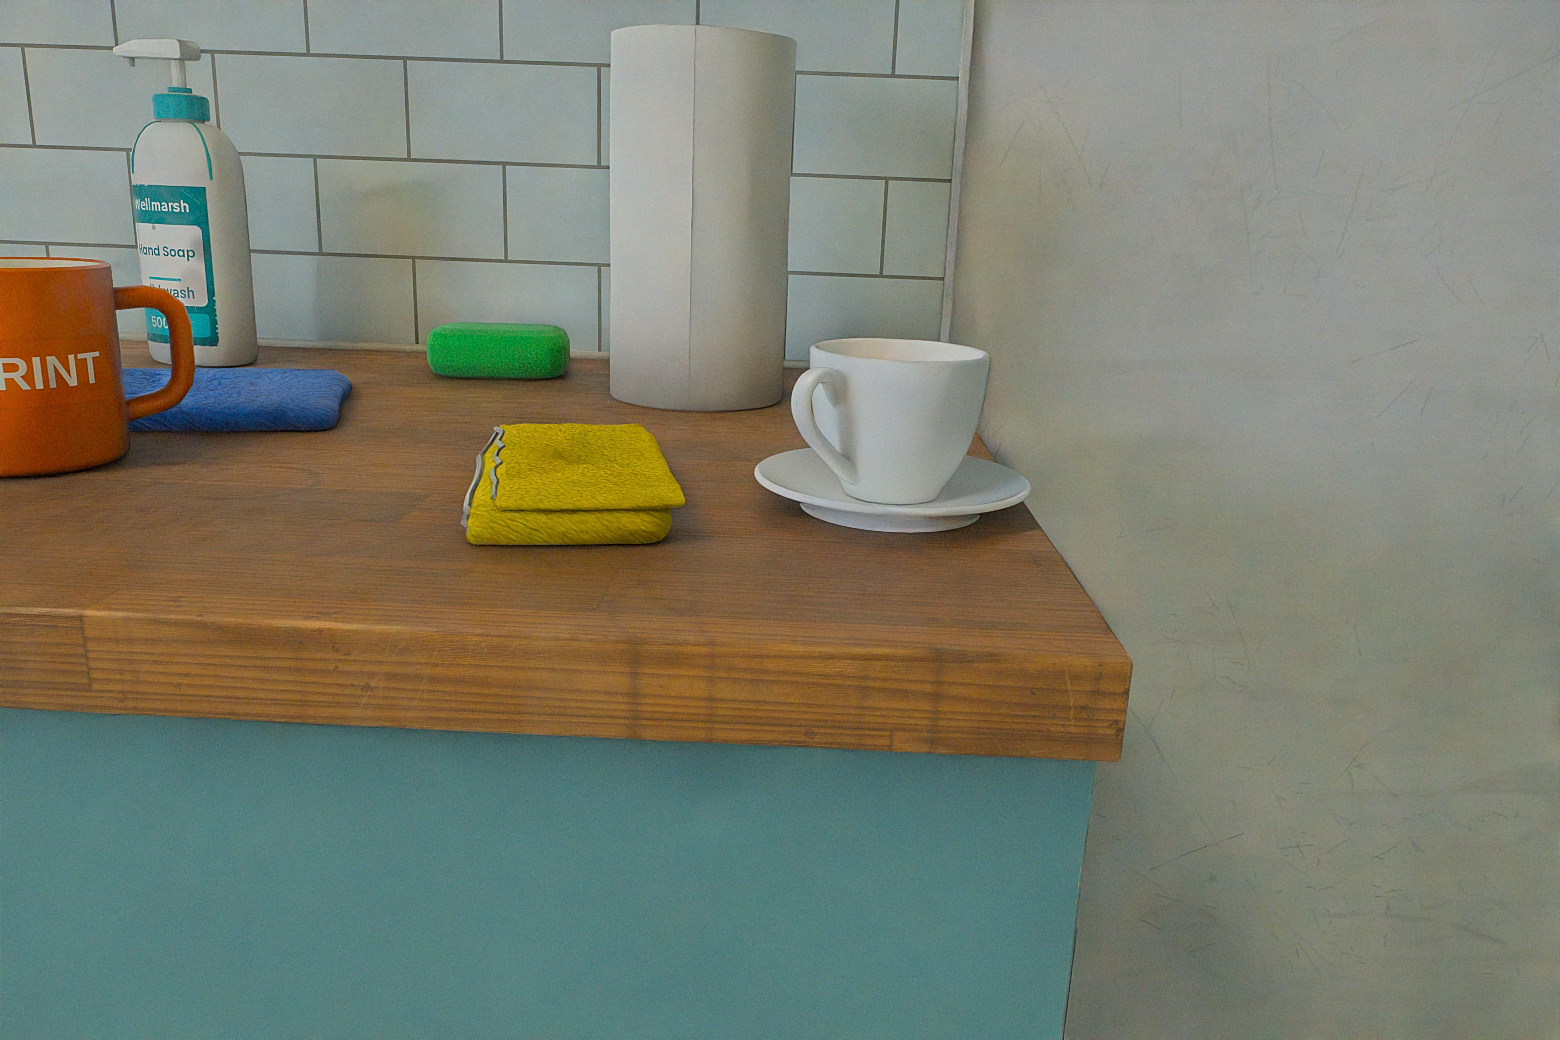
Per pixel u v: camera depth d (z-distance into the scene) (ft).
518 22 2.933
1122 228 3.055
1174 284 3.089
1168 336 3.126
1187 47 2.932
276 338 3.163
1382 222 3.032
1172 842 3.532
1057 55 2.946
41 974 1.427
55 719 1.332
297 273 3.117
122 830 1.369
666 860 1.359
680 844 1.352
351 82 2.983
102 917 1.402
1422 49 2.917
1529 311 3.081
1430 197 3.012
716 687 1.227
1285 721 3.415
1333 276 3.072
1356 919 3.586
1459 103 2.948
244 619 1.225
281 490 1.722
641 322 2.433
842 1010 1.407
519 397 2.542
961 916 1.368
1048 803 1.325
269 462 1.886
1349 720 3.409
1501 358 3.117
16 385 1.681
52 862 1.383
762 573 1.434
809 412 1.570
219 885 1.385
